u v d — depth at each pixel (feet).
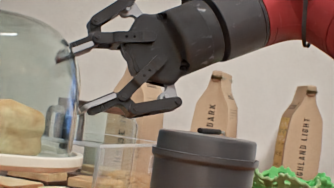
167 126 6.547
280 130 5.944
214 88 5.540
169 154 3.177
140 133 5.374
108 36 3.100
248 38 3.204
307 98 5.733
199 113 5.550
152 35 3.125
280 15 3.228
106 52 6.690
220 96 5.520
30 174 4.085
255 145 3.263
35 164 2.505
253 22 3.190
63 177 4.214
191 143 3.152
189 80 6.520
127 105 3.084
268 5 3.211
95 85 6.700
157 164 3.248
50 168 2.560
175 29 3.121
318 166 5.724
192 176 3.142
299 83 6.317
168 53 3.159
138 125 5.385
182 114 6.522
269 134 6.355
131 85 3.087
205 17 3.141
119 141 4.008
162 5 6.595
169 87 3.155
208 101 5.543
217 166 3.137
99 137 4.123
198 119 5.551
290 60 6.340
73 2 6.773
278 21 3.234
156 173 3.246
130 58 3.128
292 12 3.231
